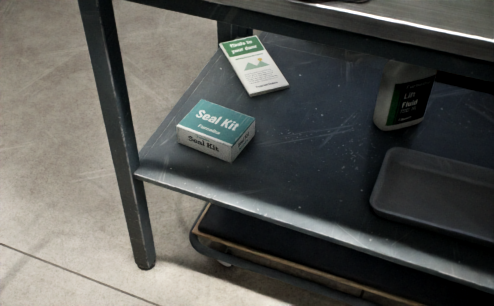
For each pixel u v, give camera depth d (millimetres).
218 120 1339
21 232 1680
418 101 1313
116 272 1580
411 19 779
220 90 1481
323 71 1510
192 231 1537
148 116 1962
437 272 1124
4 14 2385
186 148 1359
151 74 2101
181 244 1628
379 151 1325
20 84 2099
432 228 1161
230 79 1507
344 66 1518
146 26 2287
